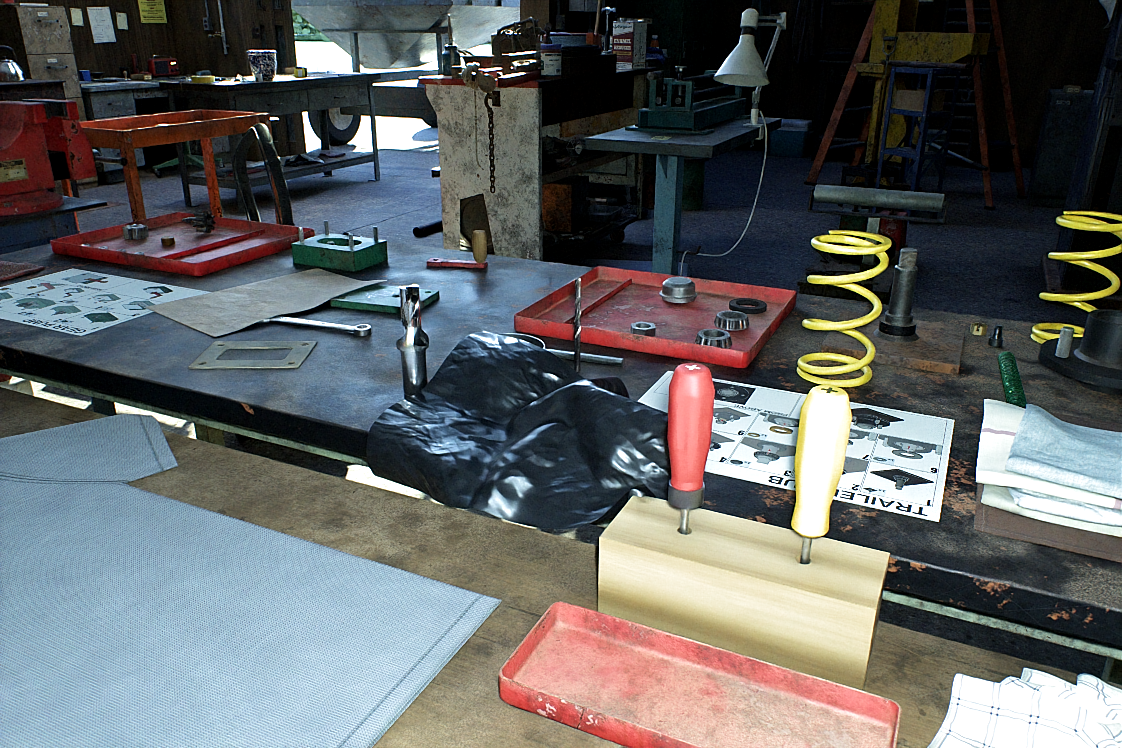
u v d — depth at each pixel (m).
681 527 0.630
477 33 9.334
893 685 0.584
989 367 0.989
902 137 6.254
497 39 4.428
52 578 0.686
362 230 5.477
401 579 0.685
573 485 0.735
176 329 1.104
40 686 0.574
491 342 0.905
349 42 9.048
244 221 1.611
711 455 0.784
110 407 1.978
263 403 0.890
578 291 0.937
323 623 0.635
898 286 1.023
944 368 0.970
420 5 7.888
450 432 0.817
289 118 8.231
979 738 0.536
